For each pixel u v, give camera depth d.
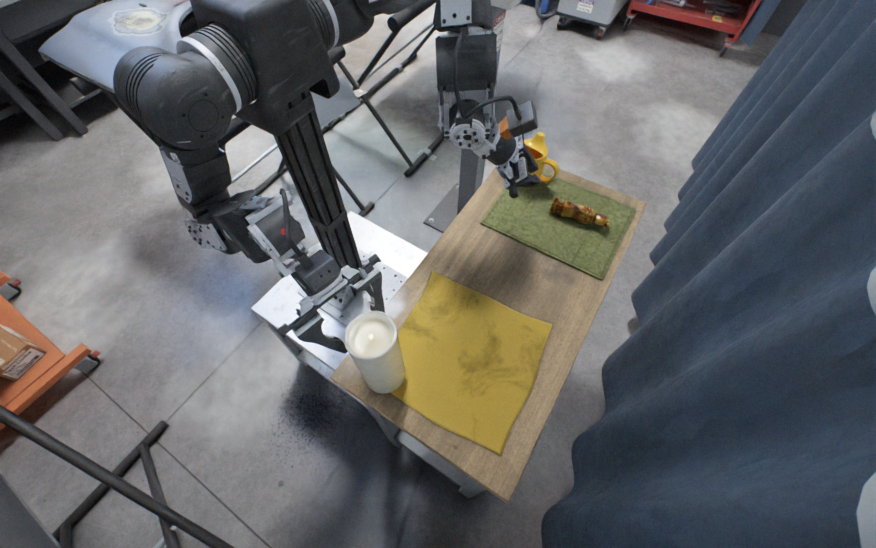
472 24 0.540
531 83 2.490
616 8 2.602
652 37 2.767
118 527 1.234
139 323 1.619
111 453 1.351
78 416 1.420
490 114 1.421
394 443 1.285
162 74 0.434
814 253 0.575
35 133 2.297
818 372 0.425
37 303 1.678
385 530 1.219
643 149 2.141
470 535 1.209
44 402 1.449
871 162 0.506
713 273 0.804
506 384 0.680
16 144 2.246
